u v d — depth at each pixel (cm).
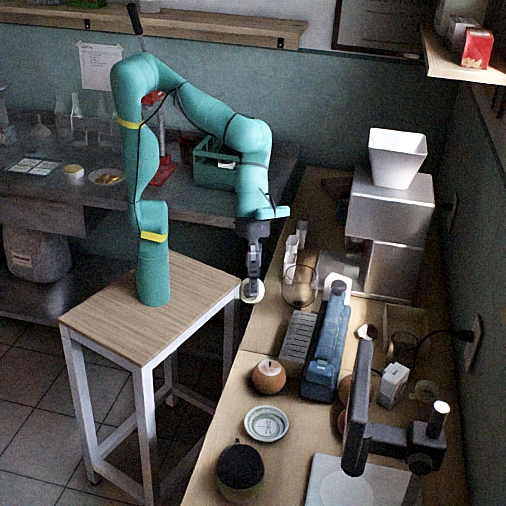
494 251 122.0
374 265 155.3
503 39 145.2
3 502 191.1
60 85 247.9
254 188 115.8
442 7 159.8
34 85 250.7
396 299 159.5
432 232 197.5
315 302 159.6
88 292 262.4
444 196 203.7
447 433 122.0
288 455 115.2
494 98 137.1
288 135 236.7
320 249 183.9
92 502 193.5
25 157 224.1
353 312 156.7
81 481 200.2
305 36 214.5
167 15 206.7
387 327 151.4
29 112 256.5
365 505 103.6
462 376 132.2
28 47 241.8
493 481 96.4
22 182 206.8
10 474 200.6
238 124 112.8
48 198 205.6
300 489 108.5
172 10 216.2
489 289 121.0
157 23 200.3
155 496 177.9
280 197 207.4
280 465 113.0
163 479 203.1
